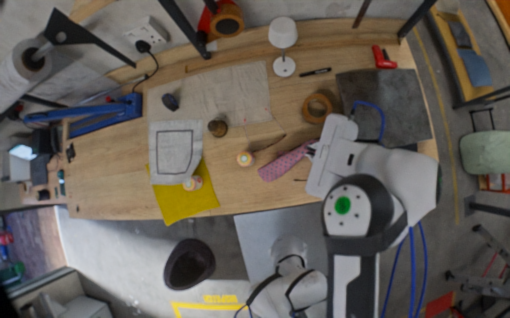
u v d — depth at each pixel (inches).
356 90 26.77
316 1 22.89
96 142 27.68
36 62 11.22
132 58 25.49
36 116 17.68
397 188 10.28
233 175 27.26
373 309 6.10
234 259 58.56
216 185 27.10
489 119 63.81
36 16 9.34
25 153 27.68
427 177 8.96
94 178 26.98
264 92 28.44
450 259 57.79
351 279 6.98
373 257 6.97
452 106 63.83
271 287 18.27
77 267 55.89
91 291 54.73
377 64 28.19
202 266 57.19
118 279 56.33
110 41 19.77
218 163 27.42
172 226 59.49
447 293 55.83
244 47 29.27
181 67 28.97
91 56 20.63
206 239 59.20
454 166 61.73
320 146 17.36
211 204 26.76
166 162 27.30
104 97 28.49
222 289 57.22
